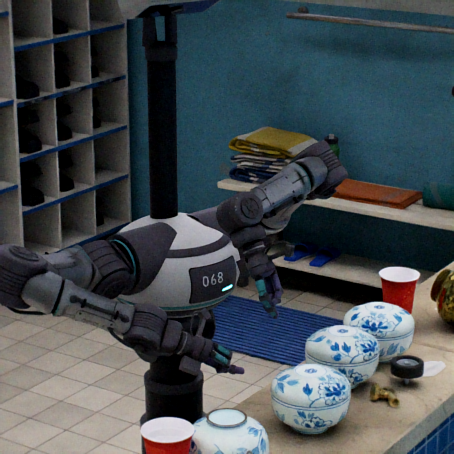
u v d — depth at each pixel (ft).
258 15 17.419
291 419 7.007
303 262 16.981
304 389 6.974
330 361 7.497
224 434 6.471
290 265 16.883
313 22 16.978
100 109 18.937
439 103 16.268
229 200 7.176
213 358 6.925
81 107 18.114
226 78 17.962
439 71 16.159
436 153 16.464
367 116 16.882
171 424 6.500
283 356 15.013
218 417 6.605
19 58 17.512
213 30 17.883
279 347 15.284
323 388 6.981
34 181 17.928
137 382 14.443
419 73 16.317
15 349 15.329
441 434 7.773
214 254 7.735
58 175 17.680
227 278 7.776
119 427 13.397
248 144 16.843
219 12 17.754
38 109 17.552
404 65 16.405
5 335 15.736
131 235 7.599
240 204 7.122
